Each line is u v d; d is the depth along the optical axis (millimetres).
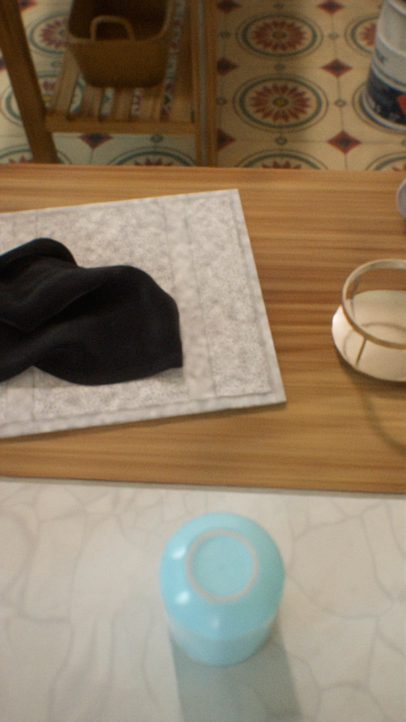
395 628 404
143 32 1983
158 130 1804
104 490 458
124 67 1774
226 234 588
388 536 436
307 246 584
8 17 1542
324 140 2033
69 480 466
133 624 409
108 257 575
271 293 555
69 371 507
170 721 379
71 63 1917
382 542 434
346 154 1995
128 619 410
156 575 425
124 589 421
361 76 2209
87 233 592
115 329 524
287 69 2240
